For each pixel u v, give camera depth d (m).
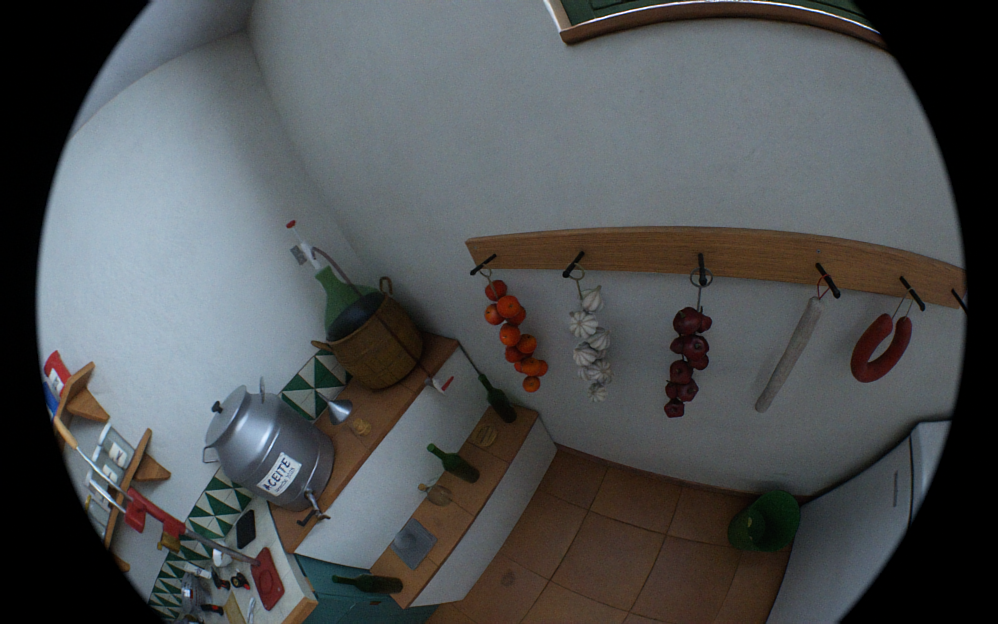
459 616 0.680
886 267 0.097
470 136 0.394
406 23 0.269
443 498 0.851
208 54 0.261
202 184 0.457
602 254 0.405
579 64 0.238
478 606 0.718
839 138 0.095
